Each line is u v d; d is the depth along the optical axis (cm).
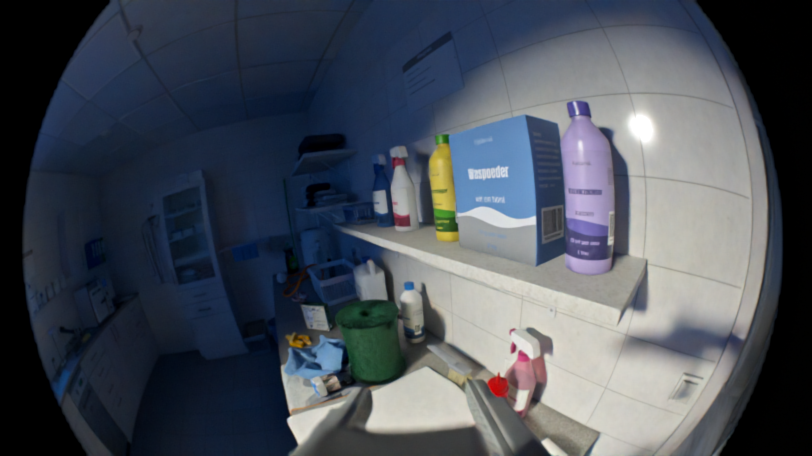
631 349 31.7
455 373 72.6
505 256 42.0
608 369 36.6
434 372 78.1
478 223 47.0
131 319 143.3
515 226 38.7
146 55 38.9
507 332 65.6
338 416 9.8
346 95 140.1
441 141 55.7
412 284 95.0
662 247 25.6
